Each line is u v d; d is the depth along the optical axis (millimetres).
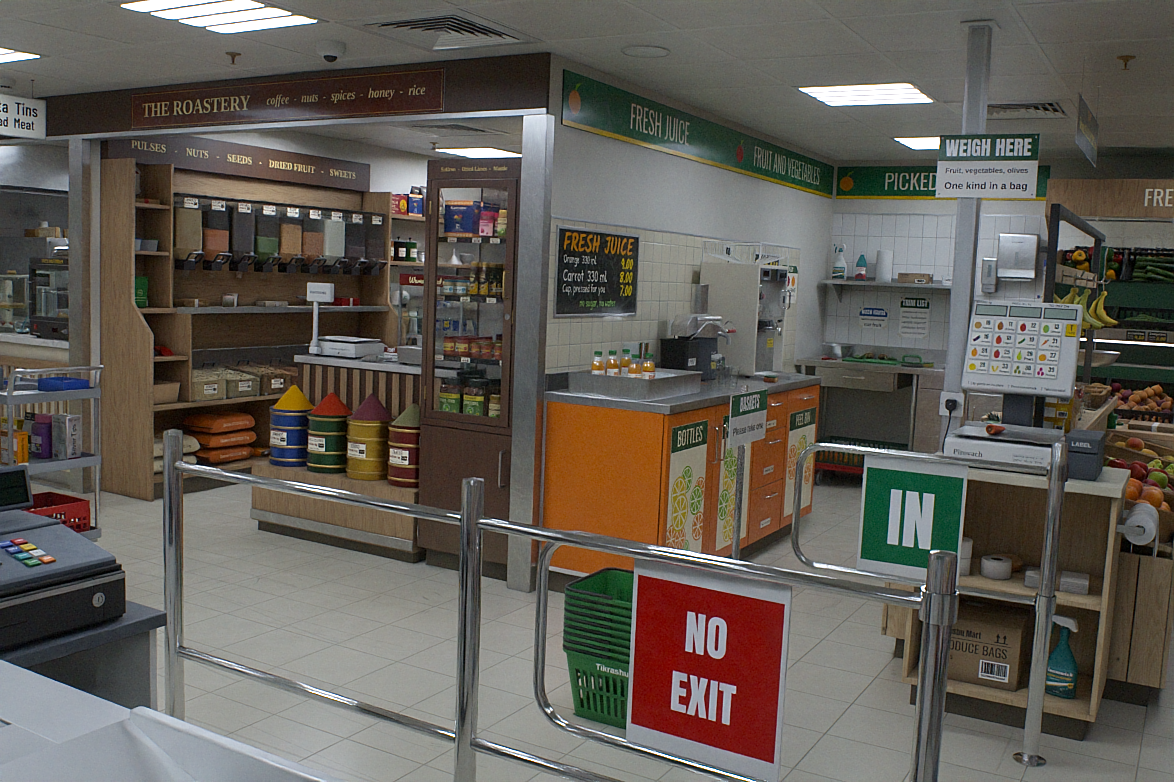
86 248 6279
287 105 5359
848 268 8048
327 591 4715
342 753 3140
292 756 3103
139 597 4497
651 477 4557
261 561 5140
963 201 3800
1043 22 3690
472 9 3904
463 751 2274
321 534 5518
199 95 5672
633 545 2049
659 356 5762
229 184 7147
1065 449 3147
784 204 7211
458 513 2254
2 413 6841
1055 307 3693
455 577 5024
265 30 4364
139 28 4409
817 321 8025
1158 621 3656
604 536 2110
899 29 3912
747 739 1976
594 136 4985
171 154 6662
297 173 7597
